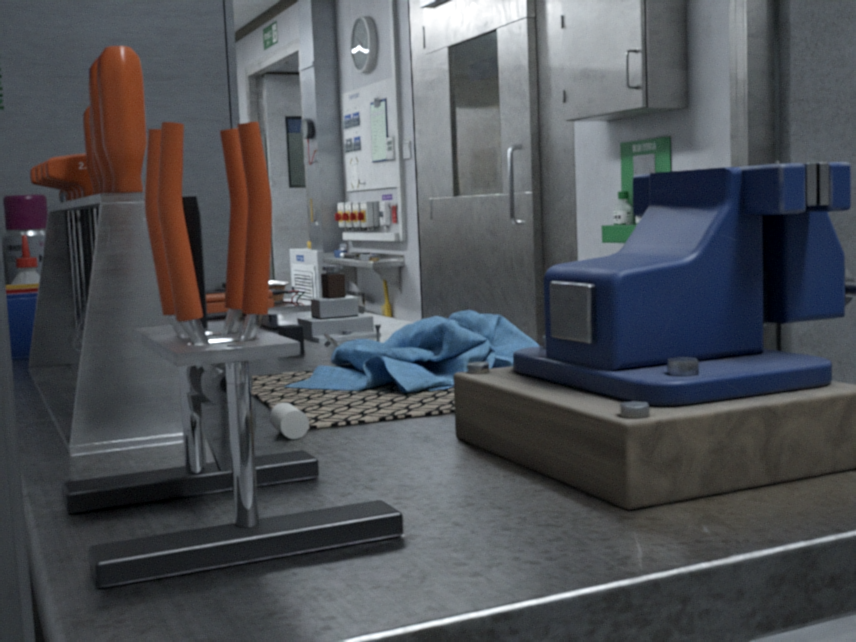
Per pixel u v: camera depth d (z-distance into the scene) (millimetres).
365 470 632
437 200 4983
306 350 1195
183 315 489
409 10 5210
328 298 1304
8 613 315
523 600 414
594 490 551
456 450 674
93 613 419
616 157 3681
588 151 3839
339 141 6228
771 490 553
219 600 428
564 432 574
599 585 428
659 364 602
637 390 561
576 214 3957
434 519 526
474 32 4502
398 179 5427
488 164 5133
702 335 610
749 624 458
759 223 620
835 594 477
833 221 3168
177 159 483
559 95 3999
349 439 719
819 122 3114
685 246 616
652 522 507
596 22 3426
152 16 1830
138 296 713
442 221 4951
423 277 5312
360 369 966
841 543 476
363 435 730
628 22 3267
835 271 649
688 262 602
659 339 598
